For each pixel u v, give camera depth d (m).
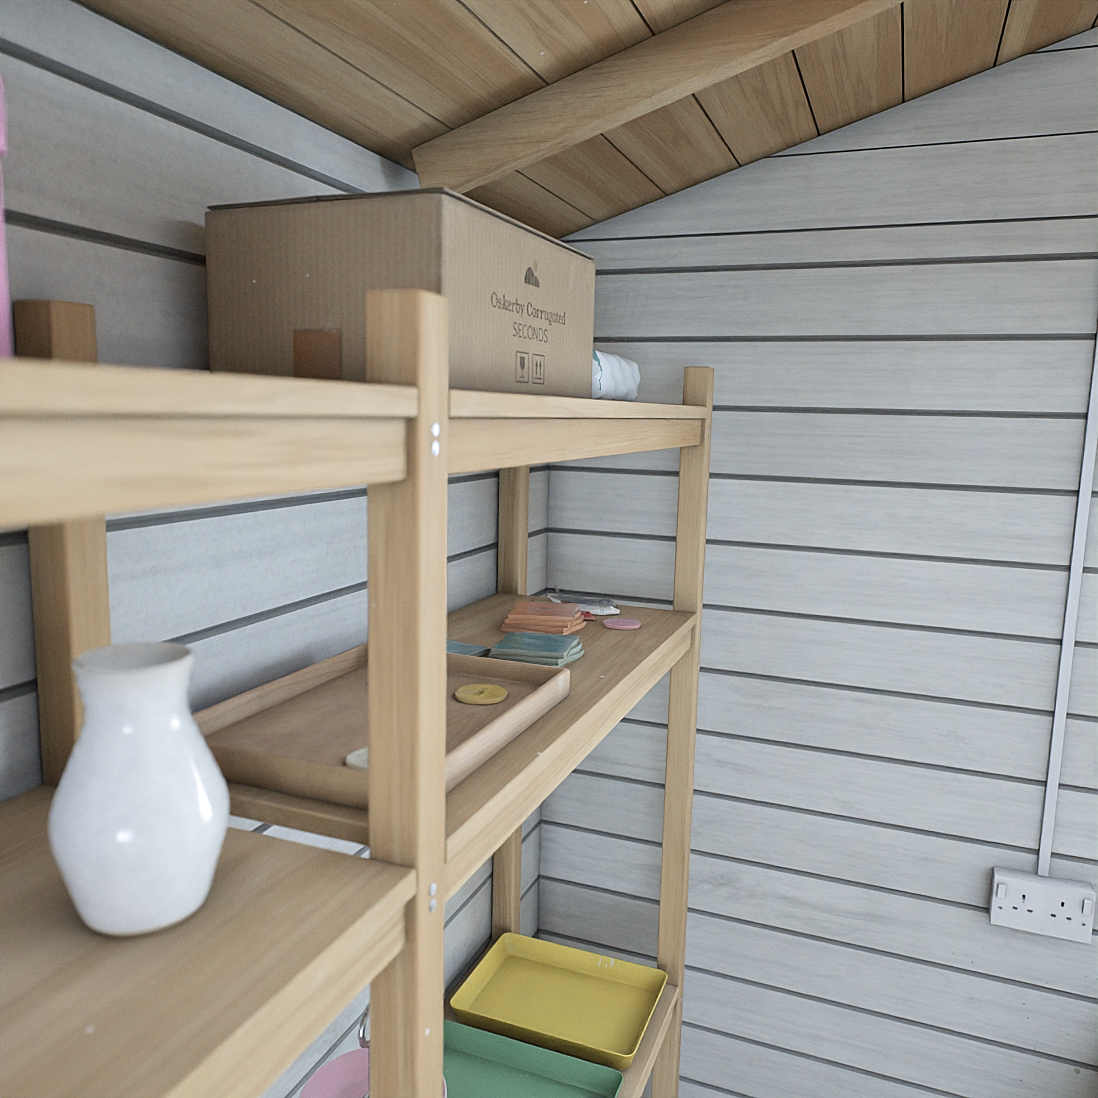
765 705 1.648
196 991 0.479
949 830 1.560
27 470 0.326
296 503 1.026
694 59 1.005
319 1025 0.530
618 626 1.298
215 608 0.913
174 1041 0.442
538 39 0.963
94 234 0.751
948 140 1.426
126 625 0.809
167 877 0.516
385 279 0.729
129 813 0.502
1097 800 1.471
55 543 0.696
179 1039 0.443
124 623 0.807
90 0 0.727
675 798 1.479
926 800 1.568
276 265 0.769
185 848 0.517
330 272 0.749
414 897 0.617
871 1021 1.653
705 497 1.415
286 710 0.897
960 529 1.492
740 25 0.983
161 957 0.508
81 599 0.711
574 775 1.807
